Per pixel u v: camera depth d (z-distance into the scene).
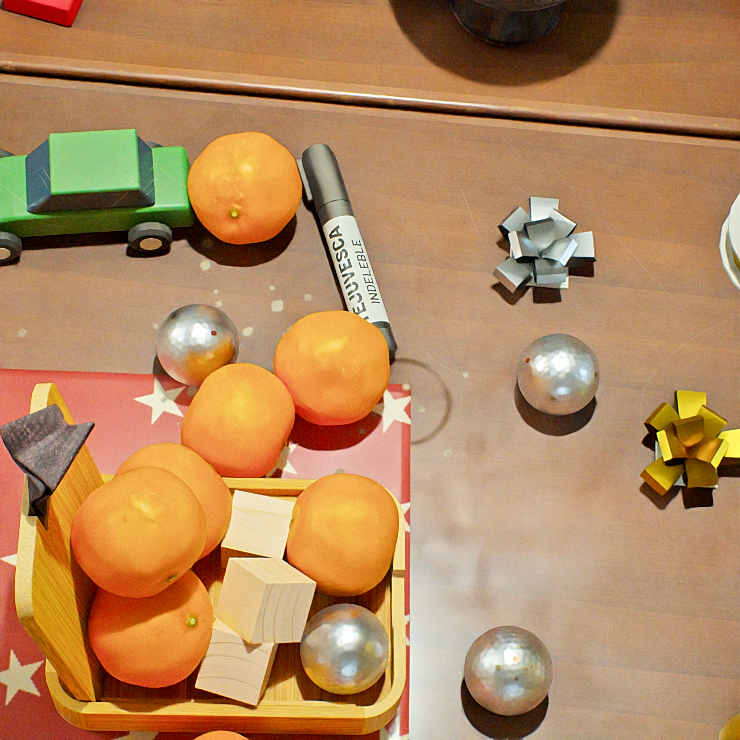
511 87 1.048
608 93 1.051
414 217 1.007
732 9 1.082
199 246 0.990
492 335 0.978
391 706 0.854
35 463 0.729
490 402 0.960
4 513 0.916
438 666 0.896
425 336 0.975
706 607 0.918
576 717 0.890
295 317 0.975
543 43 1.063
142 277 0.980
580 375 0.926
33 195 0.955
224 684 0.845
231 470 0.894
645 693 0.897
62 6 1.032
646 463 0.951
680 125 1.046
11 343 0.958
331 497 0.856
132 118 1.023
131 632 0.814
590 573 0.922
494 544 0.926
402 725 0.882
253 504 0.882
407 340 0.973
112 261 0.983
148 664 0.819
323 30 1.057
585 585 0.920
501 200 1.015
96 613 0.826
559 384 0.925
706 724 0.892
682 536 0.934
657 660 0.905
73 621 0.811
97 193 0.946
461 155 1.026
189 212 0.970
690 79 1.059
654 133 1.044
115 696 0.867
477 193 1.016
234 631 0.844
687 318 0.990
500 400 0.961
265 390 0.895
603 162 1.030
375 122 1.032
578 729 0.887
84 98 1.027
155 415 0.945
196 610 0.831
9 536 0.911
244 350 0.965
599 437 0.956
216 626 0.845
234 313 0.974
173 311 0.972
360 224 1.003
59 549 0.787
